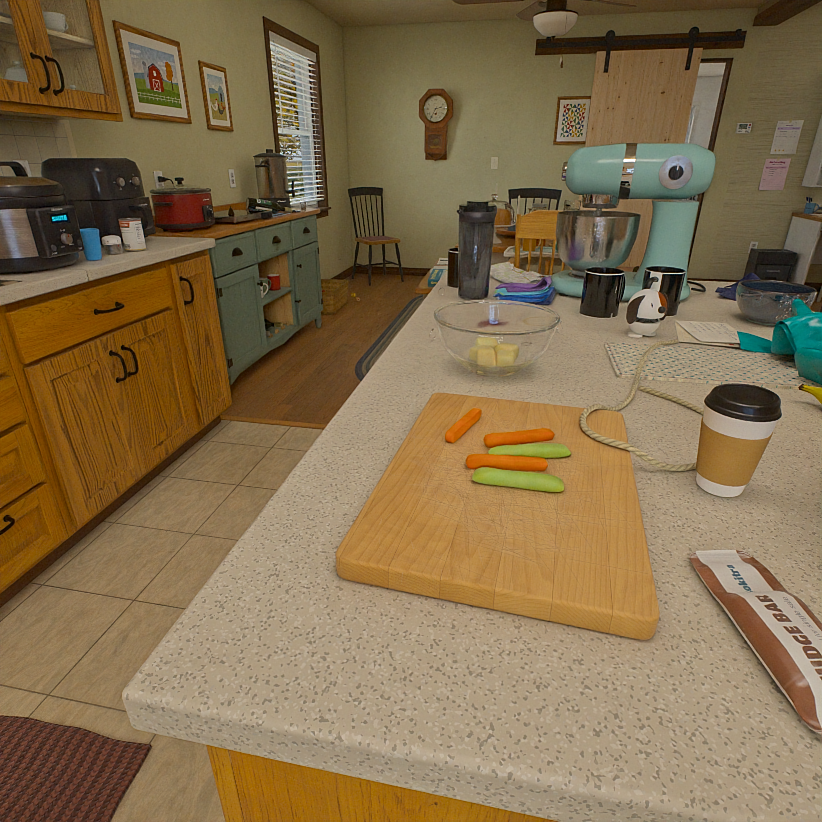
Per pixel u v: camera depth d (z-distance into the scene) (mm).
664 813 290
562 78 5214
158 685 354
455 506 500
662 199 1331
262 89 3948
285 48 4352
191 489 2211
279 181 3742
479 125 5524
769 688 352
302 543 486
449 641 387
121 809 1122
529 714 336
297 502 544
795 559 466
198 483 2252
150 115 2800
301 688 352
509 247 3078
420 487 529
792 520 516
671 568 456
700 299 1334
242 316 3042
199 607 416
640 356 935
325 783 397
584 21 4997
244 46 3660
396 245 5822
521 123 5441
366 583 437
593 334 1067
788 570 454
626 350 964
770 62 4850
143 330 2000
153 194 2632
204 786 1163
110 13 2507
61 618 1589
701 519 518
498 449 578
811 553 473
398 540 455
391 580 428
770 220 5356
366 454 632
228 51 3478
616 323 1138
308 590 433
